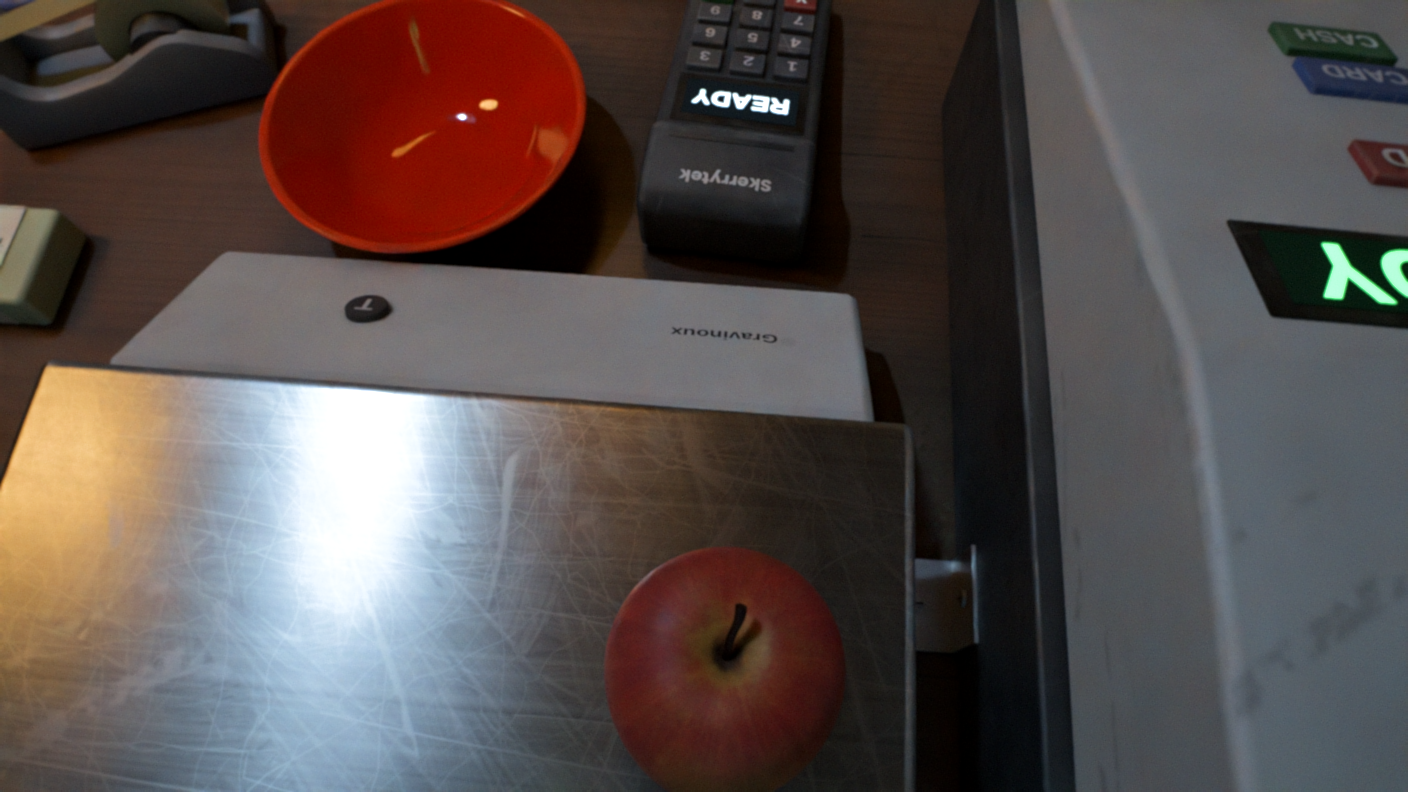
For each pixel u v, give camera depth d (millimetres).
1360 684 189
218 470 298
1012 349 335
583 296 388
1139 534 237
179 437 302
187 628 277
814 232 460
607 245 455
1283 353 220
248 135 480
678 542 291
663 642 219
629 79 497
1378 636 193
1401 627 194
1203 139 279
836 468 301
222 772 261
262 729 266
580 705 271
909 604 285
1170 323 230
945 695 373
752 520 294
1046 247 327
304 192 418
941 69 504
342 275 392
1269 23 334
